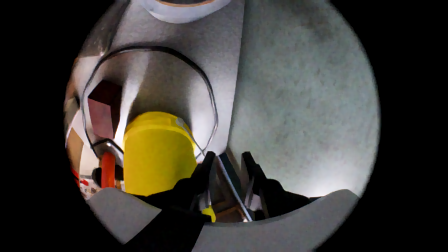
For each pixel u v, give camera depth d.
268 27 0.088
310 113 0.083
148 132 0.129
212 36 0.116
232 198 0.560
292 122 0.111
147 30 0.068
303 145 0.099
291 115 0.111
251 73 0.162
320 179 0.069
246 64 0.165
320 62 0.052
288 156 0.127
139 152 0.104
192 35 0.104
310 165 0.088
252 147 0.227
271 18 0.075
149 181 0.084
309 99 0.080
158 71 0.119
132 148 0.106
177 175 0.111
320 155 0.073
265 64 0.125
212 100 0.195
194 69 0.139
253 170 0.055
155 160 0.106
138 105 0.135
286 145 0.128
